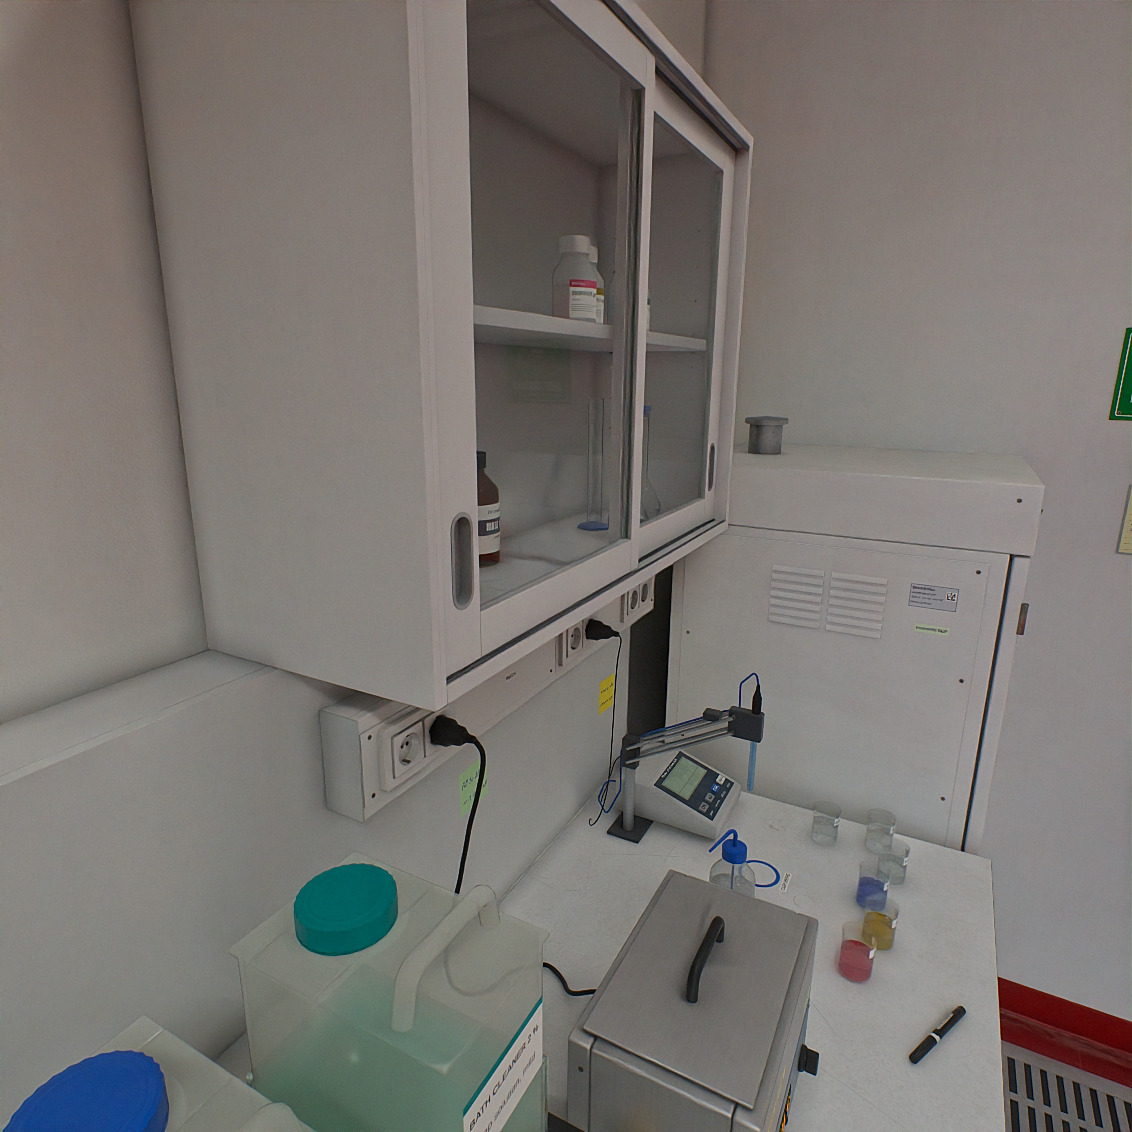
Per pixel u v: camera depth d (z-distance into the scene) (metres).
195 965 0.733
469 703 1.008
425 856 1.066
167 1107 0.464
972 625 1.373
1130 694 1.813
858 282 1.903
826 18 1.810
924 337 1.858
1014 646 1.350
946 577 1.376
